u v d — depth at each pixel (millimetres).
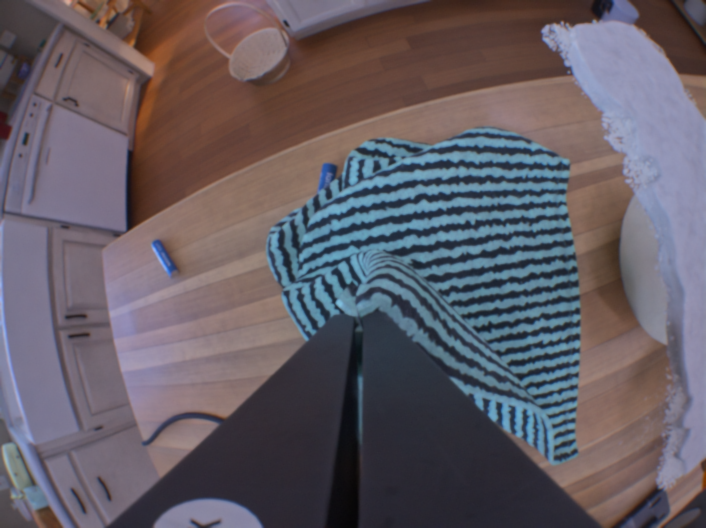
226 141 1319
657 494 116
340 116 1191
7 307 550
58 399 668
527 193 179
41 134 759
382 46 1172
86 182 1060
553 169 167
